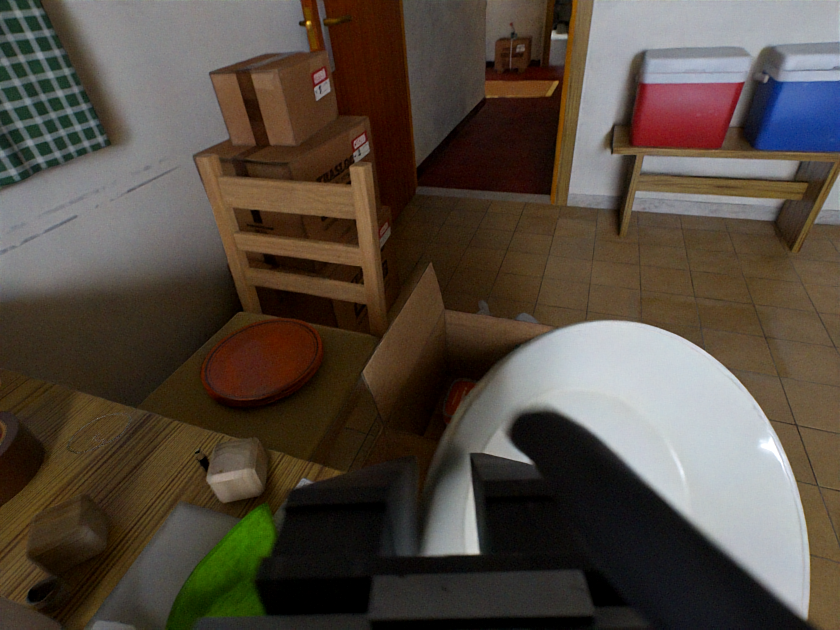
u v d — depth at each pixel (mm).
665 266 2001
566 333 203
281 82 1186
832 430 1287
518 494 104
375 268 970
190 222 1354
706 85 1754
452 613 80
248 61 1328
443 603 82
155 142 1209
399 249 2311
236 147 1330
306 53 1382
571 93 2214
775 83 1697
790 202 2093
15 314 965
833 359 1496
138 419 533
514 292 1934
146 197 1208
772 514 225
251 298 1174
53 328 1040
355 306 1580
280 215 1303
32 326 999
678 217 2346
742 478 231
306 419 874
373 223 925
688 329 1665
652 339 218
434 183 2977
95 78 1045
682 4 1890
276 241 1040
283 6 1593
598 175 2409
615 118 2223
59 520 389
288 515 107
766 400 1386
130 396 1252
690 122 1846
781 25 1825
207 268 1443
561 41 7308
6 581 396
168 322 1334
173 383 984
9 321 957
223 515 428
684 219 2324
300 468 463
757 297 1780
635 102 1974
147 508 440
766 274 1895
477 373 952
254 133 1297
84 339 1110
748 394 224
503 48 5532
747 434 228
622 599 88
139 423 528
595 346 216
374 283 990
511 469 128
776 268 1923
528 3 5474
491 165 3156
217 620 88
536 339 198
